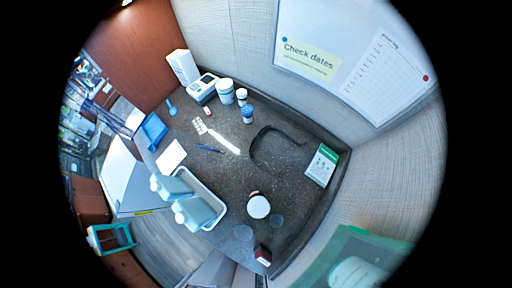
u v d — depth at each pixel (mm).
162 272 657
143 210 545
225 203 351
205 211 281
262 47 281
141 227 925
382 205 118
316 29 151
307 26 156
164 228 973
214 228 315
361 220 146
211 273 344
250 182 377
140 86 376
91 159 1278
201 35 347
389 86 123
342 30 119
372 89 162
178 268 743
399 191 94
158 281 547
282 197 354
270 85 403
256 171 391
